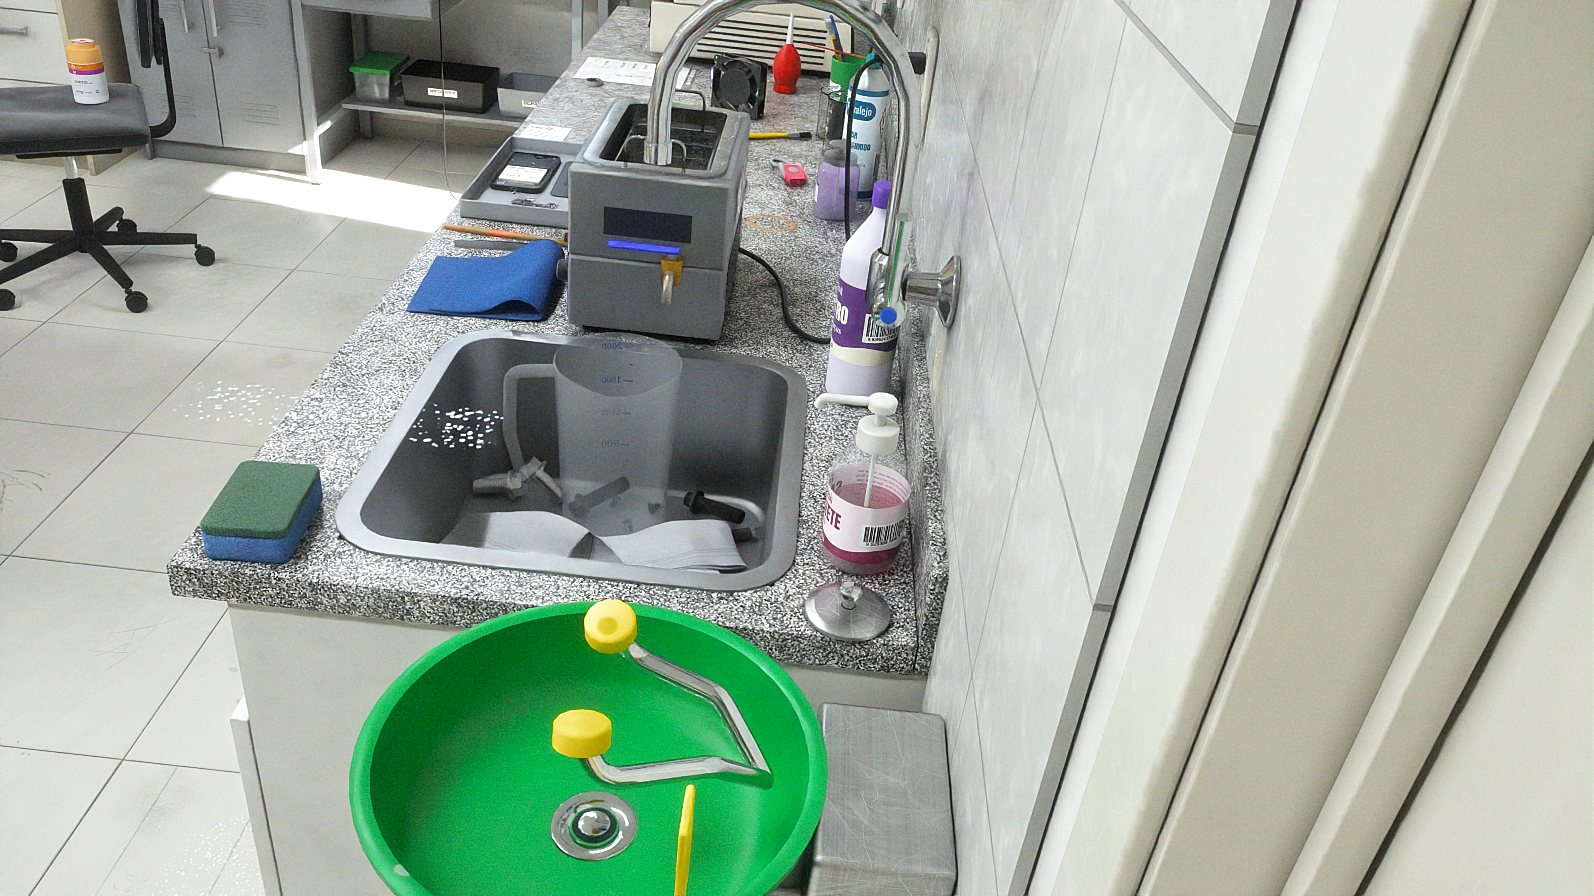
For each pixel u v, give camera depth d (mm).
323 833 1073
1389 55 286
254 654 964
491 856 778
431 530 1193
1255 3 382
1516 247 293
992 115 920
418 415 1129
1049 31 726
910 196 981
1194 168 426
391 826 760
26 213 3565
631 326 1293
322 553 946
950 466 941
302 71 3774
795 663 943
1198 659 373
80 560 2267
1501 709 338
